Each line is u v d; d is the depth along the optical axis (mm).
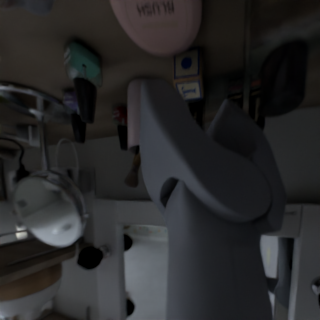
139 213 350
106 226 386
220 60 167
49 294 364
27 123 321
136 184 259
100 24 132
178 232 80
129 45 151
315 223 243
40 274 342
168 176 86
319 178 265
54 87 211
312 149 264
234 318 59
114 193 413
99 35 142
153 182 112
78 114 221
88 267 334
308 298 256
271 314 70
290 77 82
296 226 252
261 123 179
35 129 330
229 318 59
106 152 408
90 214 261
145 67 177
